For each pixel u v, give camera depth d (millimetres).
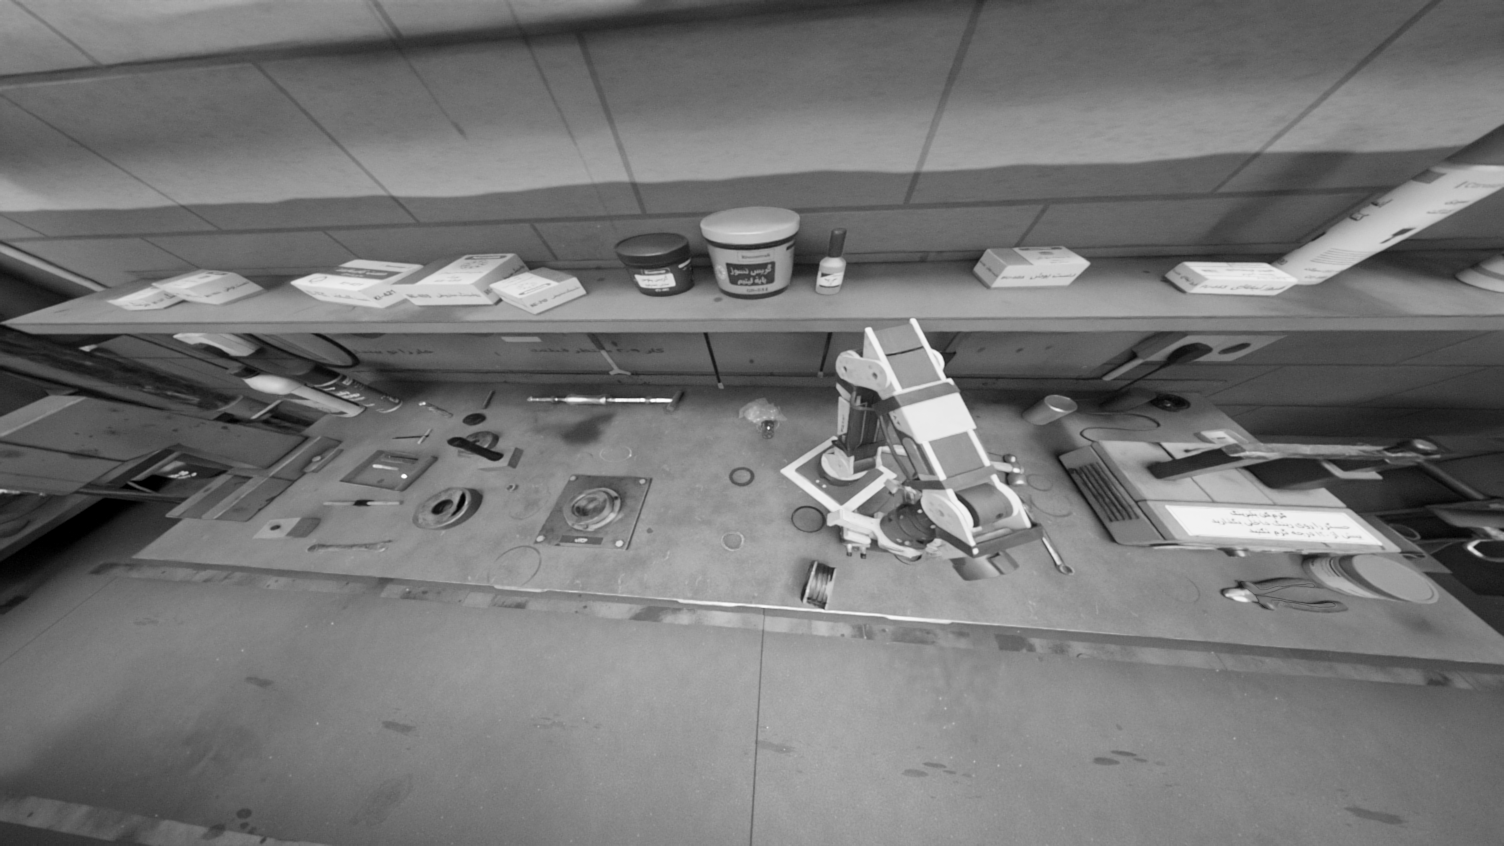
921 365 320
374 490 725
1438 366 669
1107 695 997
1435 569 876
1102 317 364
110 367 754
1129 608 498
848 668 1075
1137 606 499
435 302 458
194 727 1061
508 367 854
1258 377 739
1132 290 397
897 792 887
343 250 567
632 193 448
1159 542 501
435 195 467
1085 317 365
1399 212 317
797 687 1049
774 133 376
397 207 488
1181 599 502
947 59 314
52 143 434
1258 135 352
